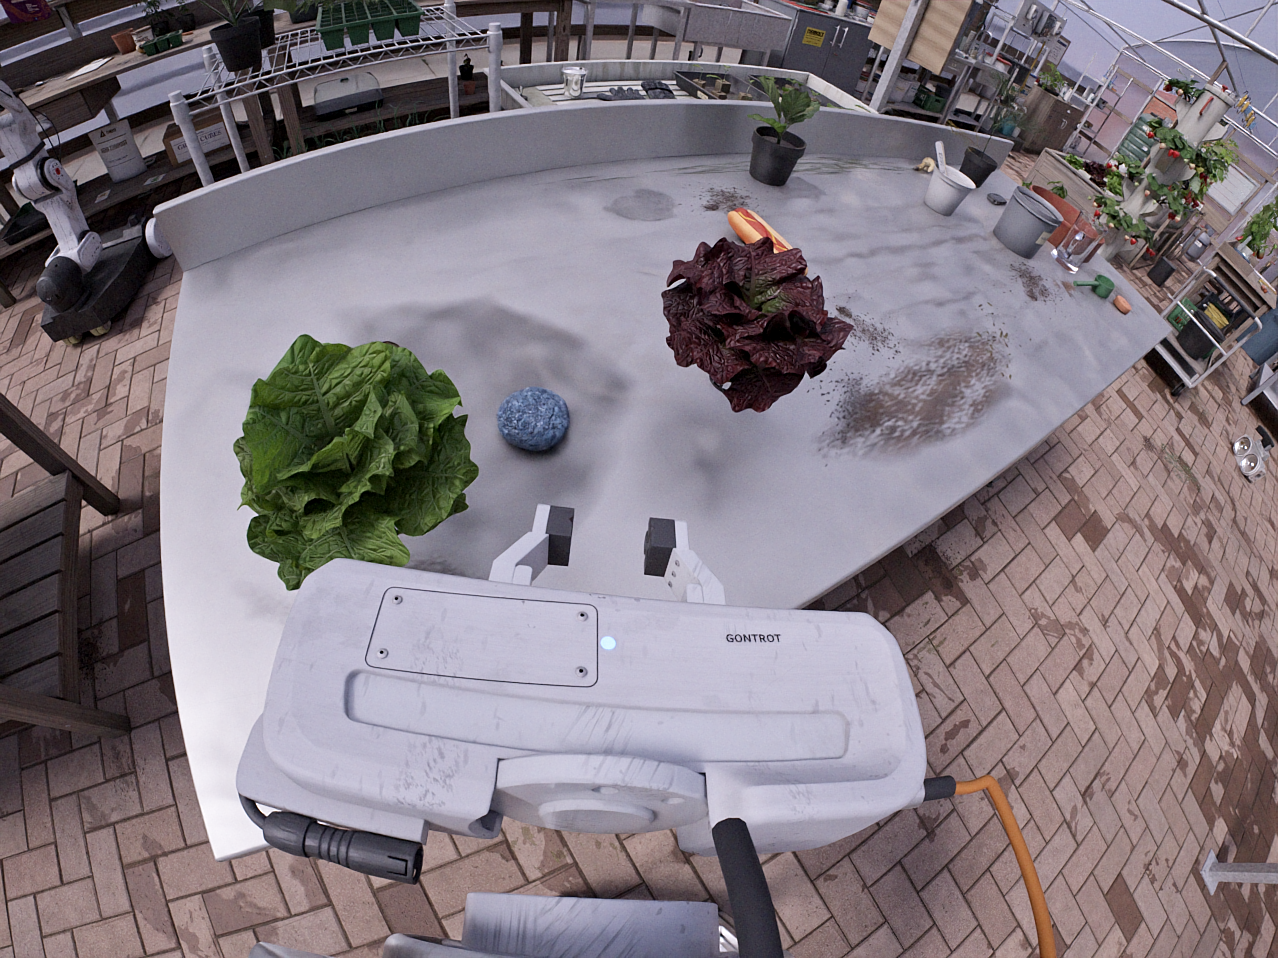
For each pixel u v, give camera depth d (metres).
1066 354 0.679
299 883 0.794
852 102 1.489
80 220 1.267
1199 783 1.093
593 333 0.519
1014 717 1.199
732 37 2.448
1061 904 0.905
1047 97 4.199
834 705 0.140
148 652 0.965
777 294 0.383
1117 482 1.796
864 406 0.521
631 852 0.958
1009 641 1.326
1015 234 0.817
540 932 0.079
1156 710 1.239
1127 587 1.502
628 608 0.157
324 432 0.266
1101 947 0.825
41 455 0.837
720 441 0.469
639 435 0.460
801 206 0.743
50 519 0.840
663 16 2.406
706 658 0.148
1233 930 0.798
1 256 1.317
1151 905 0.878
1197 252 4.659
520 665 0.137
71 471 0.932
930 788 0.134
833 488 0.461
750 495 0.444
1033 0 3.028
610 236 0.616
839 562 0.422
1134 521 1.688
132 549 1.085
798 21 2.652
